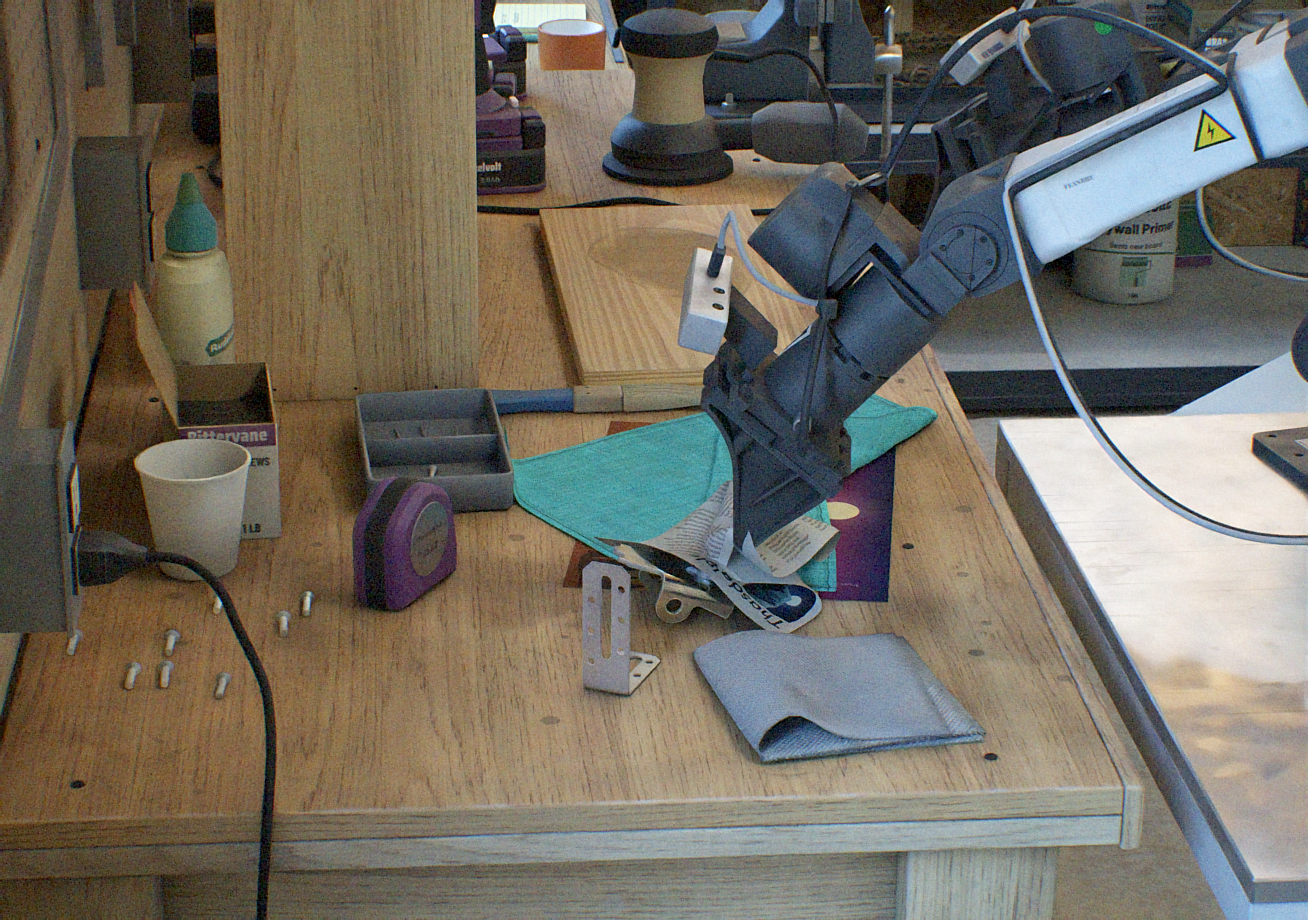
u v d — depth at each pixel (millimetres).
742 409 1841
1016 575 2004
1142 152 1759
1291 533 2142
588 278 2500
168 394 2022
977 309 5014
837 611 1948
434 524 1952
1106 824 1741
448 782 1728
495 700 1825
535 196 2775
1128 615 2012
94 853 1693
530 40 3941
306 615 1932
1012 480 2300
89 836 1689
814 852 1732
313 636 1905
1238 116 1737
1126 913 3371
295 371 2276
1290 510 2181
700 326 1813
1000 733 1793
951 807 1729
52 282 2096
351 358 2276
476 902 1792
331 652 1884
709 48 2793
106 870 1698
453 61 2199
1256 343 4876
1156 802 3614
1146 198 1768
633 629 1920
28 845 1688
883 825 1730
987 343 4861
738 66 3013
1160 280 5048
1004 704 1828
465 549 2033
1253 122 1735
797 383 1852
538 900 1795
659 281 2493
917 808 1727
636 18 2803
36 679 1844
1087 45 2153
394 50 2193
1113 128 1739
